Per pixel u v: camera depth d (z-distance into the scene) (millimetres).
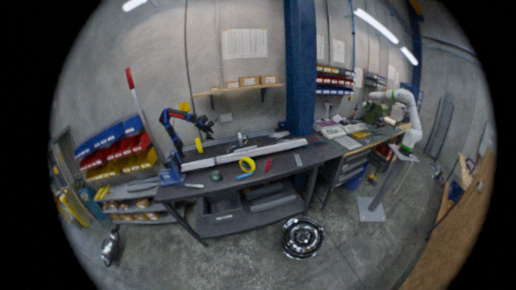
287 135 1325
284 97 1361
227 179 801
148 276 529
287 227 1202
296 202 1364
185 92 991
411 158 808
